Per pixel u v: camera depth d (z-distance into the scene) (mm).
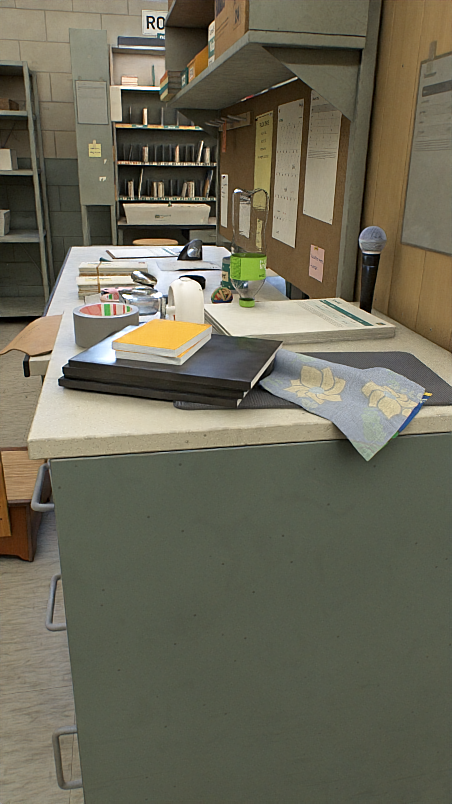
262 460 669
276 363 769
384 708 857
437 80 927
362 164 1178
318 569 741
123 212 4928
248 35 1048
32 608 1741
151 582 702
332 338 960
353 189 1193
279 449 668
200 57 1697
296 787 885
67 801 1224
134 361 719
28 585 1834
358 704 844
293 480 687
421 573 775
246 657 773
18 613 1721
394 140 1077
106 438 625
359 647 804
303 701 822
